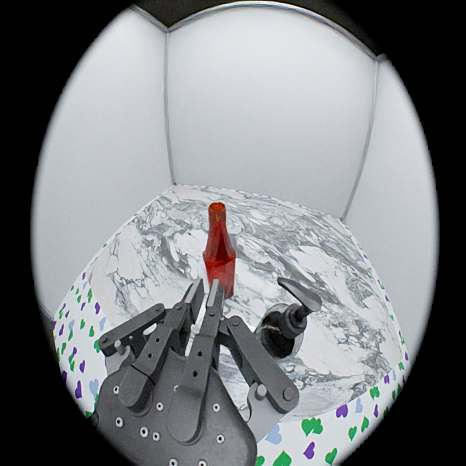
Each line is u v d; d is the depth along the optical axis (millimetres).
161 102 468
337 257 360
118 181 360
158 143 572
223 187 768
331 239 445
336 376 107
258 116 495
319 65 233
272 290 276
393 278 166
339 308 217
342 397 70
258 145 580
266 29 201
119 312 172
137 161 452
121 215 414
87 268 209
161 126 548
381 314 148
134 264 284
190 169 747
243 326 63
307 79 306
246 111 494
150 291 238
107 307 165
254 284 288
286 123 475
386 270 215
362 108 230
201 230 431
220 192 709
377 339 108
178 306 72
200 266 316
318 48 175
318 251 383
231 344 63
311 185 603
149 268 286
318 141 462
